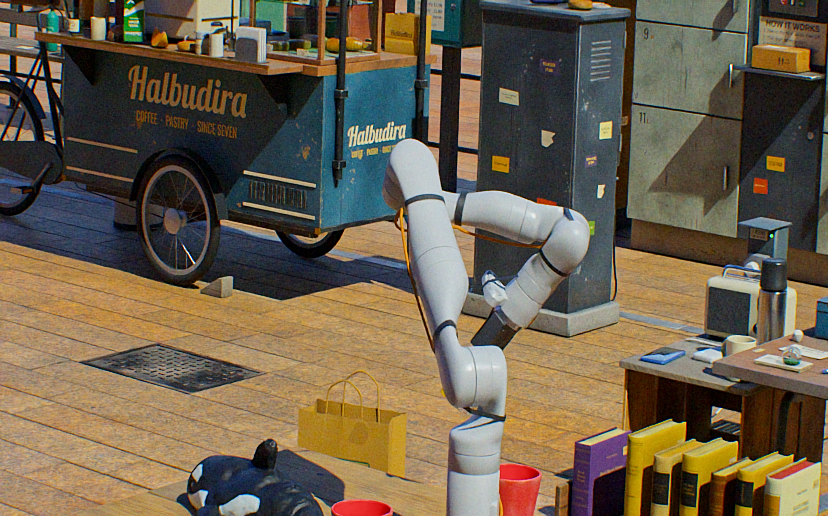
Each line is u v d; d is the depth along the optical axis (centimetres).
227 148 948.4
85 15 1004.2
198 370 830.6
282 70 900.6
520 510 400.1
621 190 1128.0
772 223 646.2
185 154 964.9
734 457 375.8
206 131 955.2
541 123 903.4
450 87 1189.5
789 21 1016.6
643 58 1064.0
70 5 1382.8
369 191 942.5
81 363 832.9
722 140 1040.4
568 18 887.9
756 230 647.0
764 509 358.6
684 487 368.2
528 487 399.4
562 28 891.7
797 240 1021.3
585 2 893.9
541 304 409.1
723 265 1053.6
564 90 894.4
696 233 1061.3
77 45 963.5
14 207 1093.3
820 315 567.0
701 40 1041.9
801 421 597.2
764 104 1024.6
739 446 572.5
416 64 956.9
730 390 571.1
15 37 1445.1
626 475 374.9
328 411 493.1
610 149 915.0
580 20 884.5
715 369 541.4
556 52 894.9
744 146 1033.9
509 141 914.7
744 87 1030.9
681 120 1053.9
